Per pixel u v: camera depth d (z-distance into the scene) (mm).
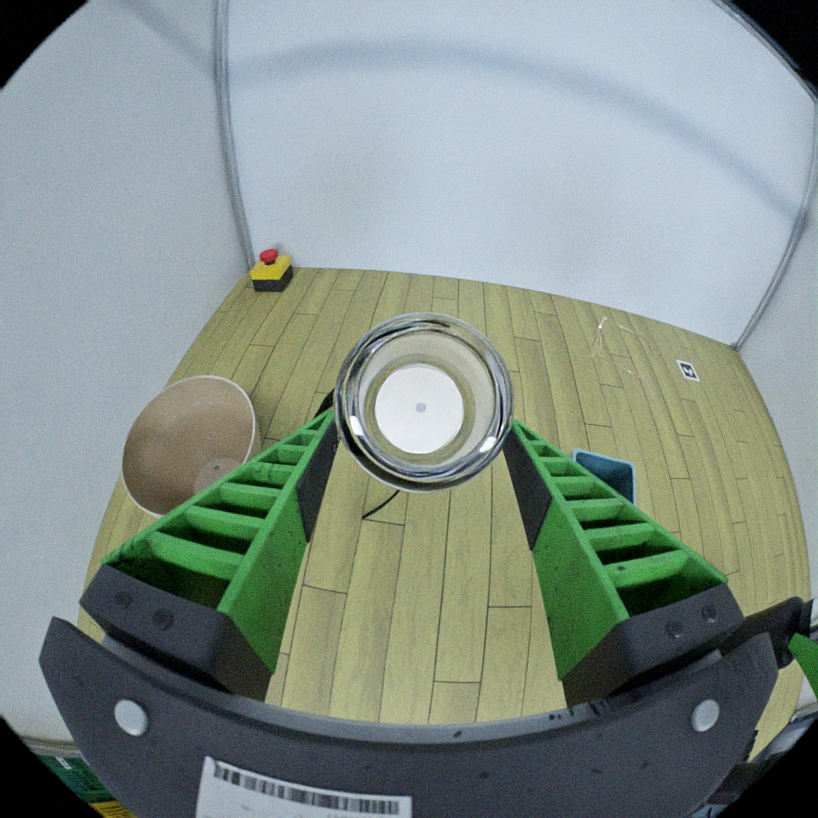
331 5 258
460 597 343
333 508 404
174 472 379
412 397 158
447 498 420
